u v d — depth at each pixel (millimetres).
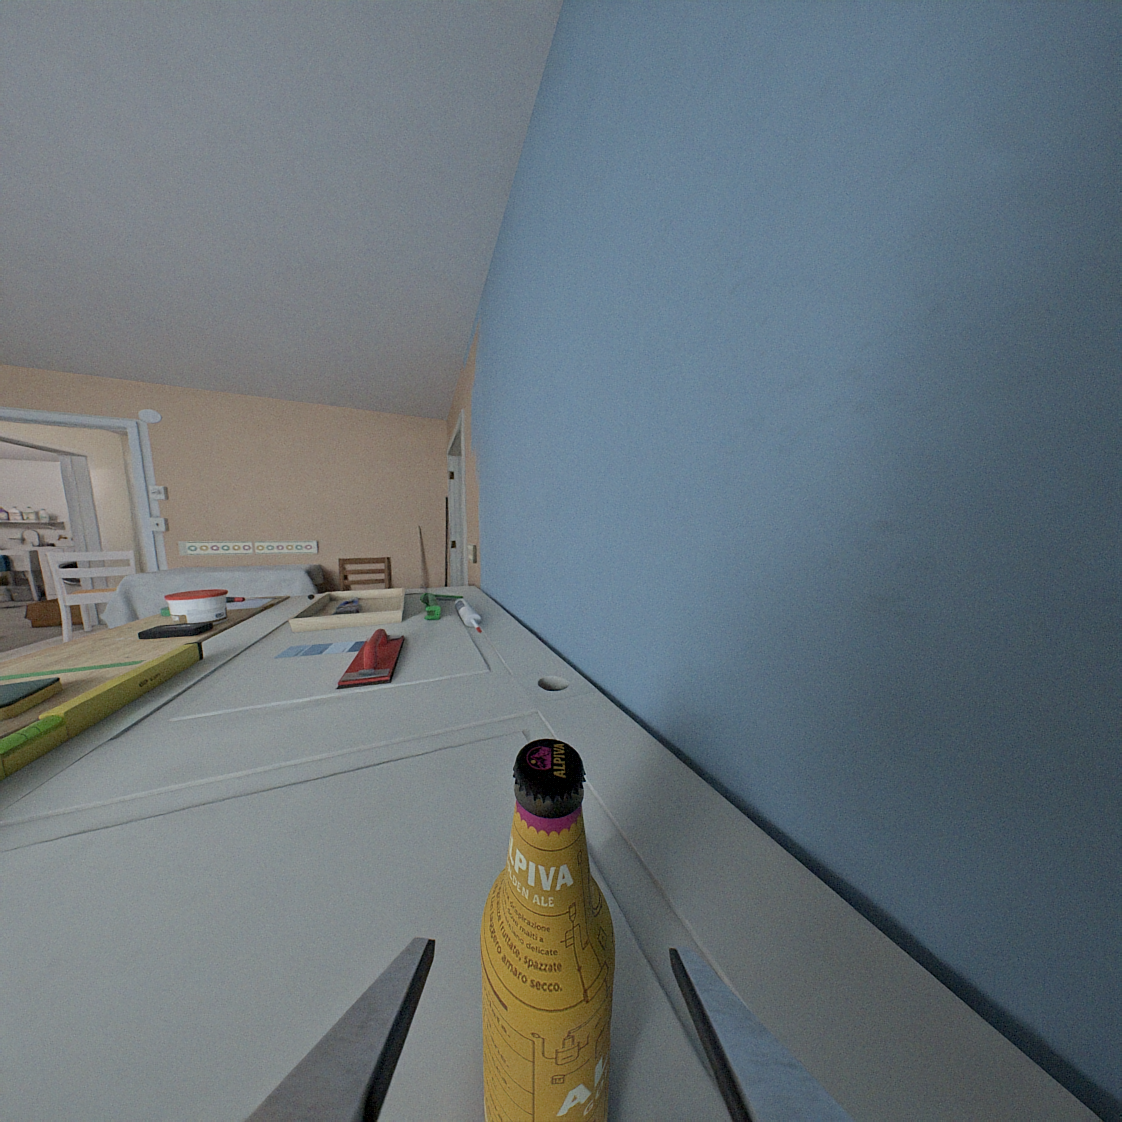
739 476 294
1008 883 166
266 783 320
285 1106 51
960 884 181
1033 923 160
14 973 179
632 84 407
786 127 248
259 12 577
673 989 175
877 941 193
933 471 185
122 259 1097
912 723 197
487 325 1186
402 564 2649
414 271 1145
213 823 272
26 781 316
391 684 525
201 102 698
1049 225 149
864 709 218
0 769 316
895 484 199
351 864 239
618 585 478
